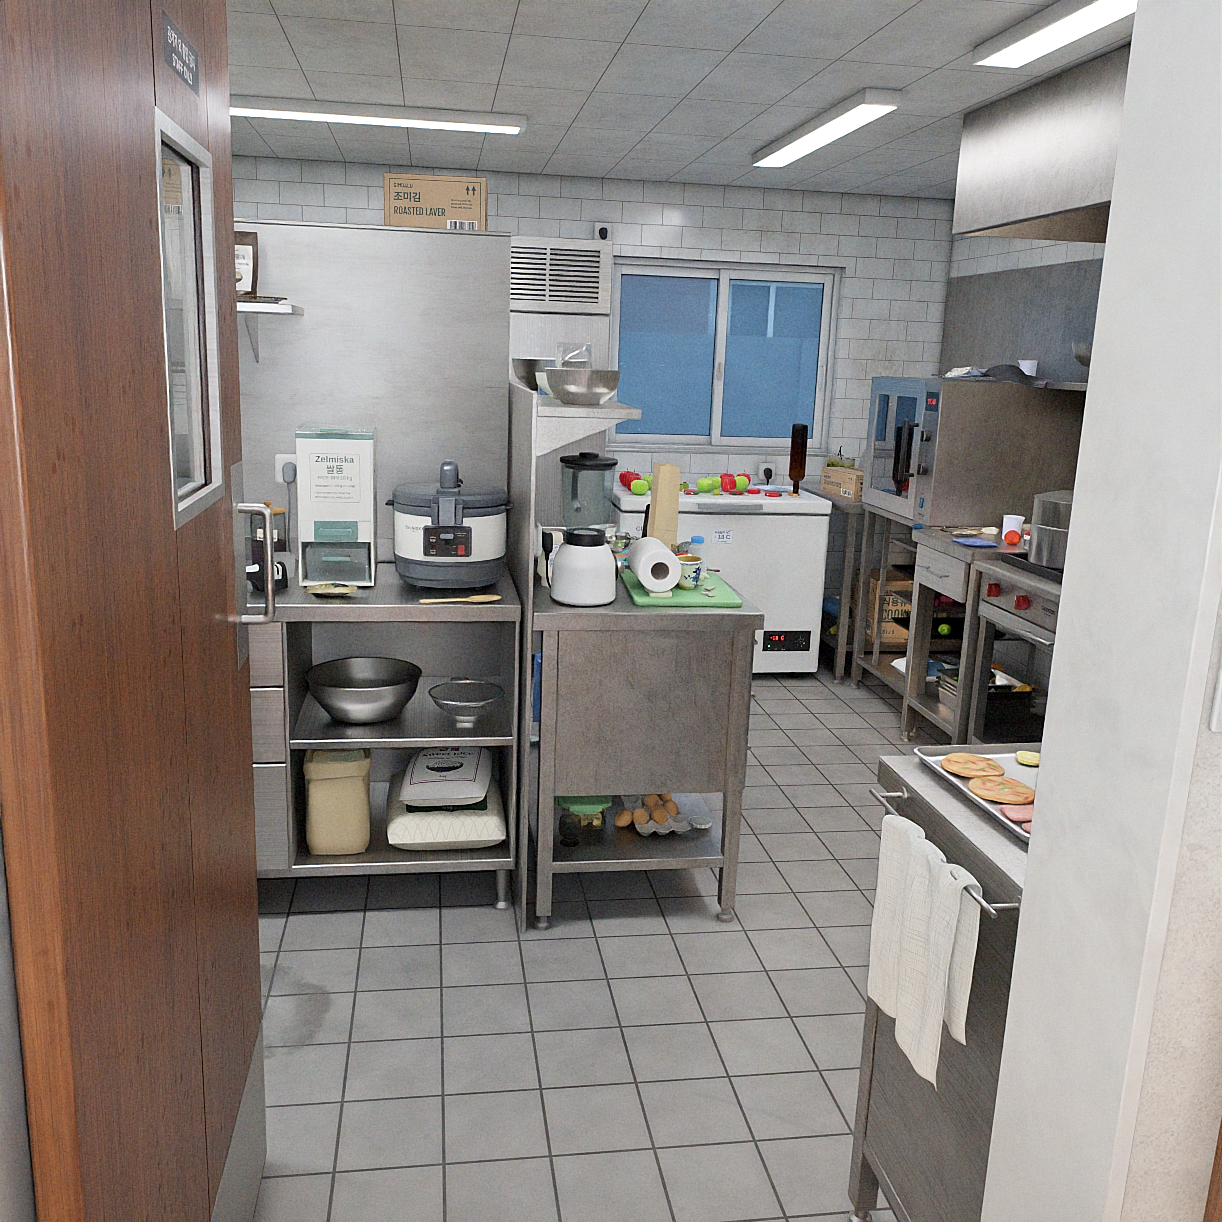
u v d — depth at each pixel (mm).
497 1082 2338
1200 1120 1069
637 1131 2207
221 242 1622
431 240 3167
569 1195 2033
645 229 5456
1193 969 1028
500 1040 2480
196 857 1457
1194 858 1001
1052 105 3193
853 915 3099
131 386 1138
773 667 5288
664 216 5456
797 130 4037
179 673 1356
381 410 3250
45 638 885
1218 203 918
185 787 1391
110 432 1064
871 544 5095
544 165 5073
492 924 2978
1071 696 1128
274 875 2910
